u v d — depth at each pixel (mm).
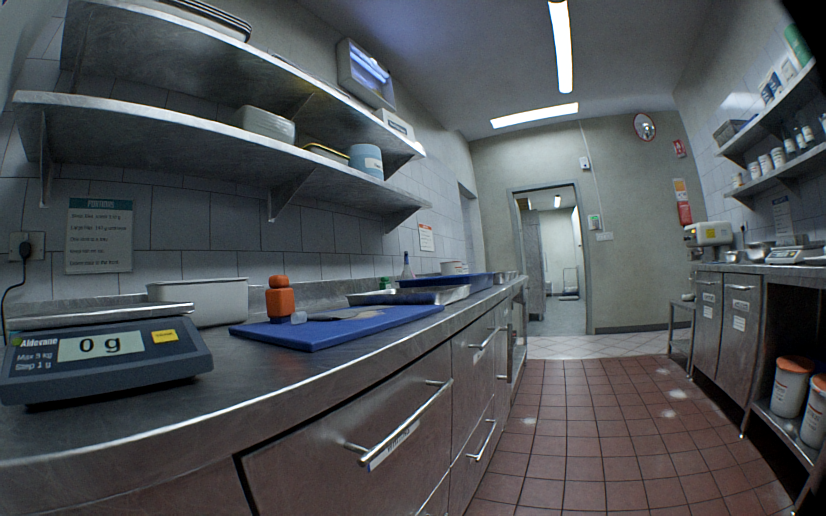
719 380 685
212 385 227
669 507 387
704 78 706
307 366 289
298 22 1150
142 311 248
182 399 189
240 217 925
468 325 693
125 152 510
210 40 519
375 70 1663
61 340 156
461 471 642
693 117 1113
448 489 563
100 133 394
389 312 598
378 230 1629
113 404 157
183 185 750
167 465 132
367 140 1315
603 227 2789
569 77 1645
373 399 340
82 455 87
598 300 2889
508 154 3511
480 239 3821
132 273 618
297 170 878
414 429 423
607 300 2809
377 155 1207
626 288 2638
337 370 278
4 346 258
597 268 2887
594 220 2845
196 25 461
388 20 1354
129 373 177
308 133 1185
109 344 188
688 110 1150
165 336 232
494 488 952
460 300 841
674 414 882
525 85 1976
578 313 4427
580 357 2301
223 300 644
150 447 126
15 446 56
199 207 798
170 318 268
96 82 452
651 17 658
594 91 1801
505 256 3668
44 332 150
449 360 560
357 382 302
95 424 120
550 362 2375
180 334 249
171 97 679
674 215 2119
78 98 278
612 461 826
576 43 1267
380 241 1638
